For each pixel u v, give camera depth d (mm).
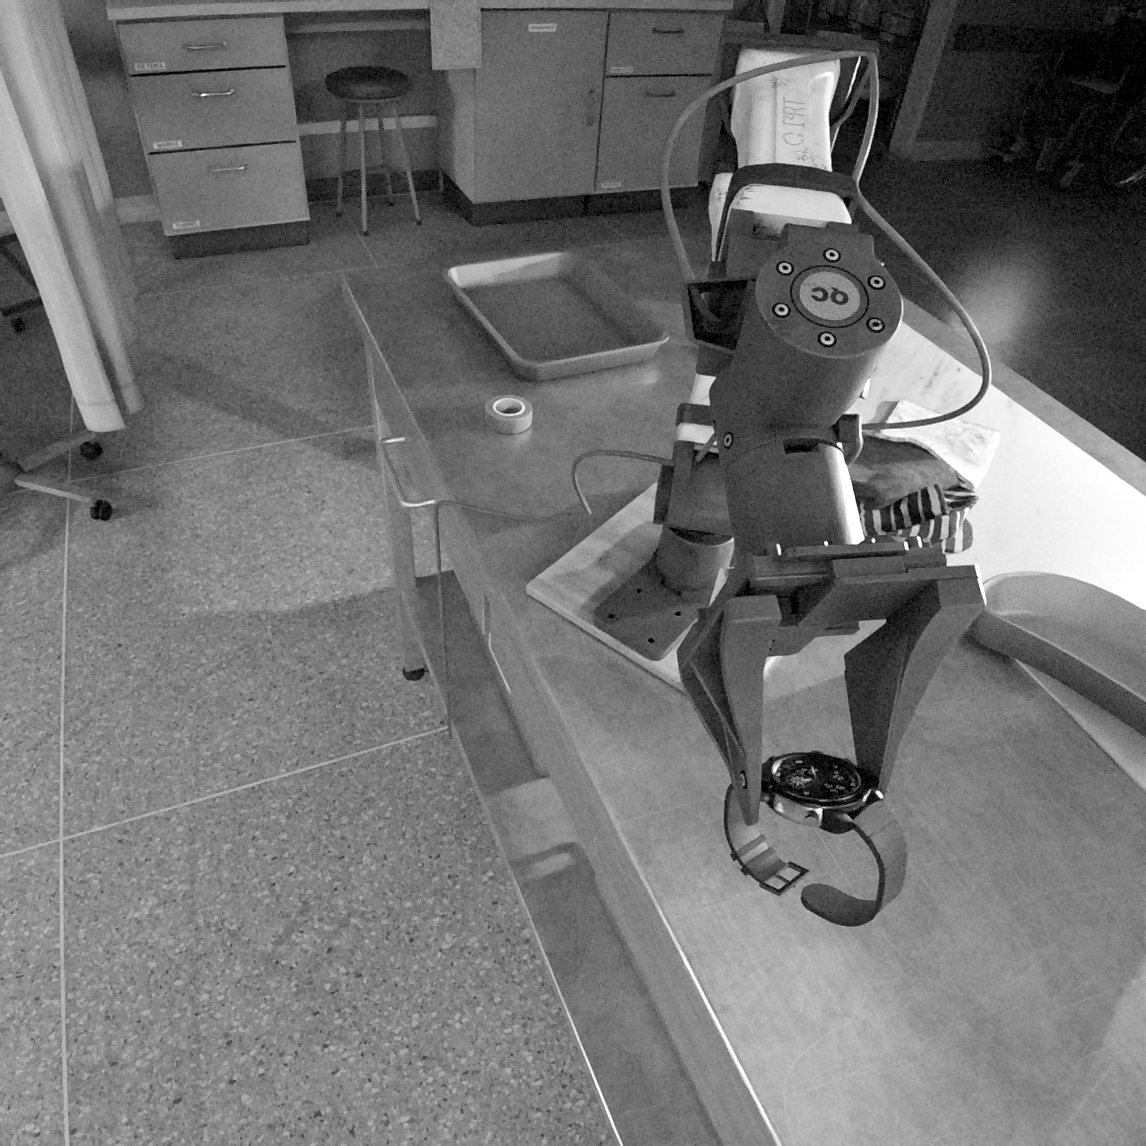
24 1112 1109
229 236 3195
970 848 556
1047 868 547
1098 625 703
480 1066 1207
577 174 3527
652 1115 943
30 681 1663
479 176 3366
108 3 2557
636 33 3215
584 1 3040
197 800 1497
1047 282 3589
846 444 878
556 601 690
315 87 3403
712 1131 934
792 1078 445
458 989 1287
